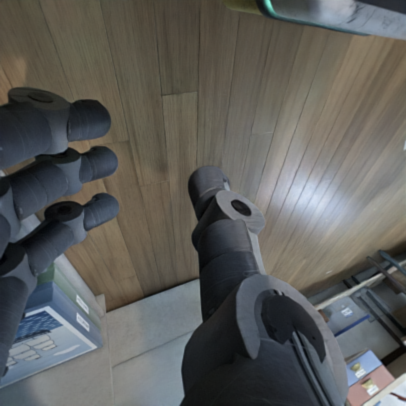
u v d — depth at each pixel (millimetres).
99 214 104
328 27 335
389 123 873
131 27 372
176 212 728
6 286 67
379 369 1664
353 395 1547
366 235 1856
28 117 59
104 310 832
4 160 55
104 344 753
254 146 669
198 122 540
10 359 556
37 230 86
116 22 360
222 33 432
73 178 90
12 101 62
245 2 313
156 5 366
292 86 579
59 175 83
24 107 60
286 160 774
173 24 392
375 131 872
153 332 925
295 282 1970
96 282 809
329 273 2275
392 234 2218
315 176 920
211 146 605
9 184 67
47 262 83
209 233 60
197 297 1040
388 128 894
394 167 1169
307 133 723
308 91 610
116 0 343
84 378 686
